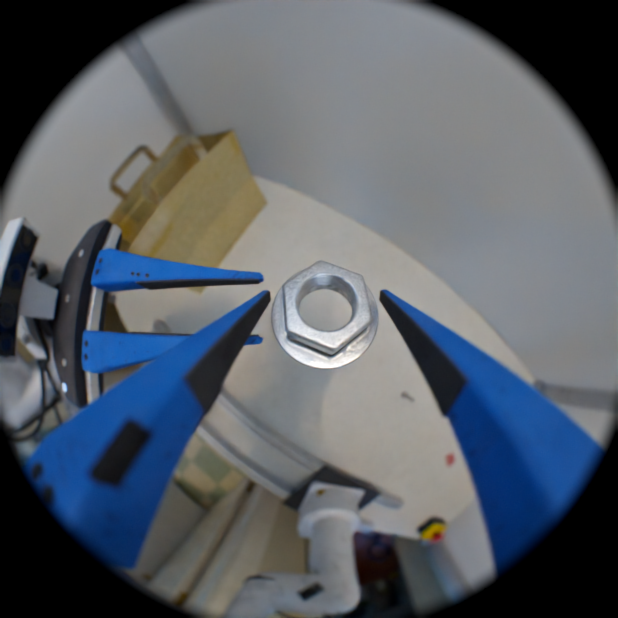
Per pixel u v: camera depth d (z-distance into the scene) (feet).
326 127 0.740
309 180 1.299
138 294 1.528
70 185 0.505
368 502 0.910
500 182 0.397
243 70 0.456
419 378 1.178
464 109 0.260
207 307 1.412
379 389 1.196
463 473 0.933
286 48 0.291
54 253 0.648
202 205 0.944
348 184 1.104
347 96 0.493
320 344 0.288
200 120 1.029
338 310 1.318
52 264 0.660
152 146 1.051
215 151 0.751
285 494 1.012
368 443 1.125
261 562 0.748
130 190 0.783
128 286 0.280
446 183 0.627
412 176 0.736
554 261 0.368
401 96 0.372
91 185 0.728
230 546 0.893
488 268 0.818
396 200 0.967
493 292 0.912
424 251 1.184
